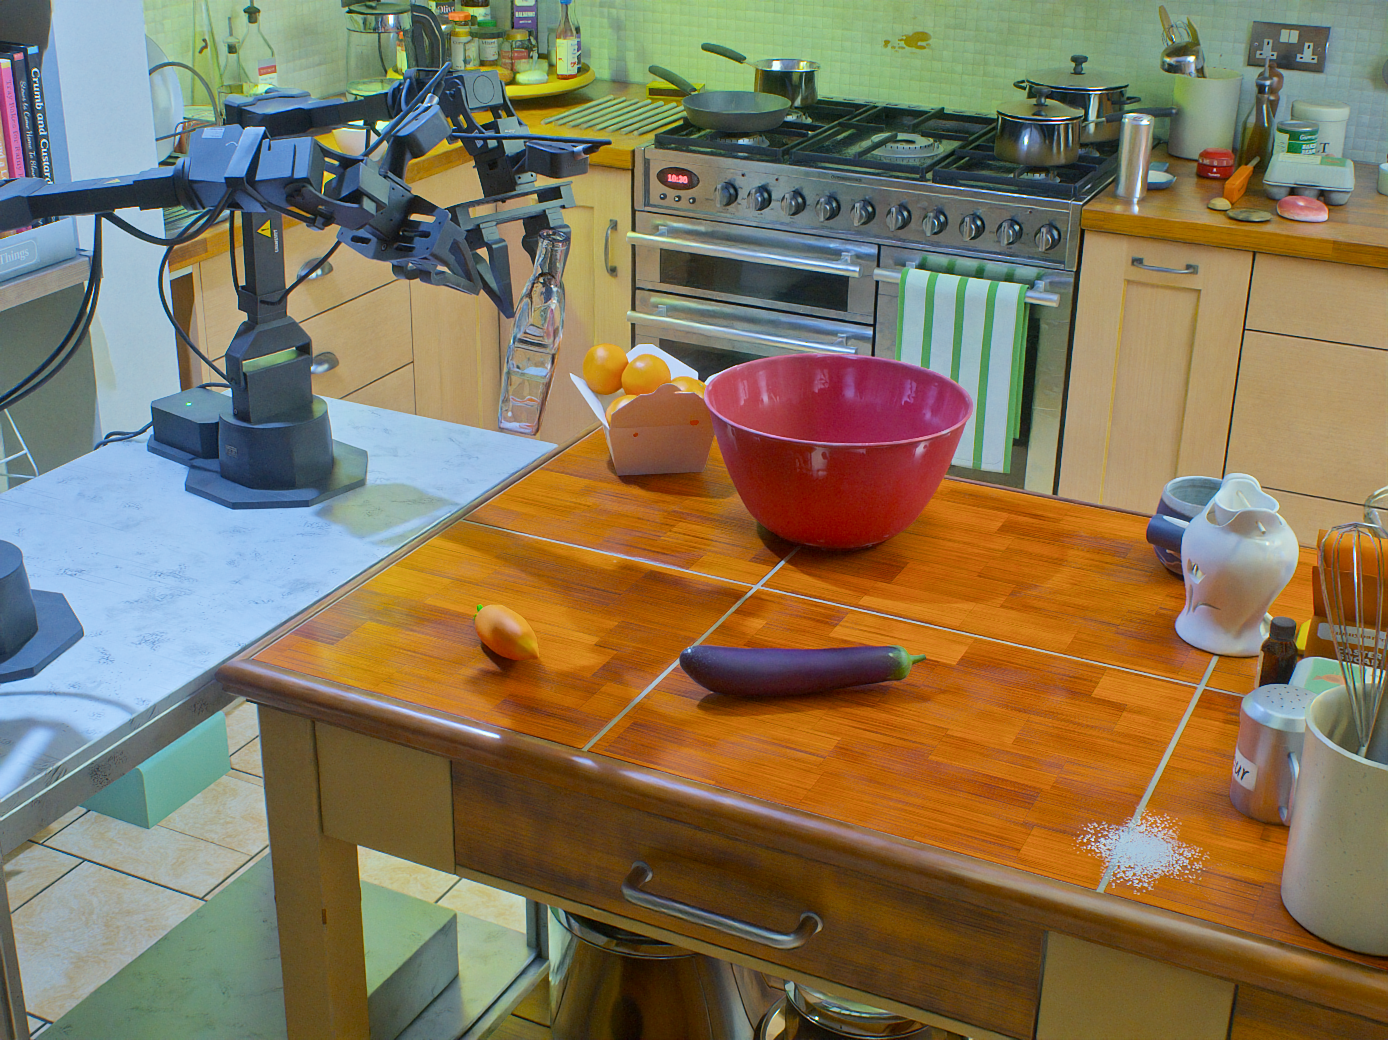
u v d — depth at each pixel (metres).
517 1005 2.376
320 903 1.825
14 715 1.670
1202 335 3.311
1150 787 1.563
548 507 2.078
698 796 1.543
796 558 1.965
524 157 1.733
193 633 1.820
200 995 2.306
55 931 2.829
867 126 3.757
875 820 1.509
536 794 1.653
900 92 4.023
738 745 1.613
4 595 1.746
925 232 3.484
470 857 1.717
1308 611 1.868
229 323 3.170
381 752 1.722
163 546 2.003
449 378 3.854
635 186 3.704
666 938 1.648
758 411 2.091
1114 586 1.914
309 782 1.771
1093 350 3.410
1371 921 1.340
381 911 2.470
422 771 1.708
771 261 3.563
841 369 2.111
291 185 1.562
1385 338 3.173
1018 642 1.797
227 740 3.232
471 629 1.805
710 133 3.655
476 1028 2.427
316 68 4.046
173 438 2.233
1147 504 3.478
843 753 1.604
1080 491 3.521
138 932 2.830
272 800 1.803
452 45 4.079
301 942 1.858
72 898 2.907
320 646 1.768
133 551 1.990
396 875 2.976
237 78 3.819
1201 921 1.390
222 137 1.590
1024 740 1.628
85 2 2.629
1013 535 2.027
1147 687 1.719
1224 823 1.512
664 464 2.165
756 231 3.625
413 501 2.124
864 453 1.863
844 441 2.119
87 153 2.688
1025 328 3.416
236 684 1.732
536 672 1.728
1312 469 3.309
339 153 1.604
